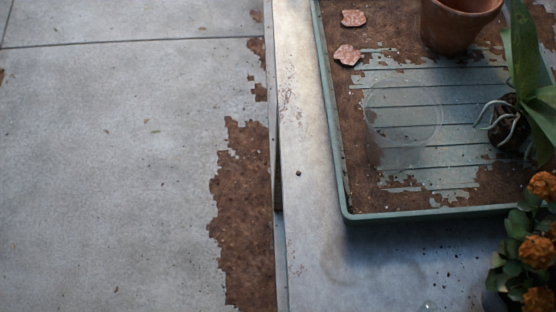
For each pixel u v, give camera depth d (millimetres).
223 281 1767
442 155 977
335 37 1093
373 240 906
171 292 1747
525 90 904
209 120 2046
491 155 979
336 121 1006
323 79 991
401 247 901
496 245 903
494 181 951
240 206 1887
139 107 2069
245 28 2254
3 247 1801
